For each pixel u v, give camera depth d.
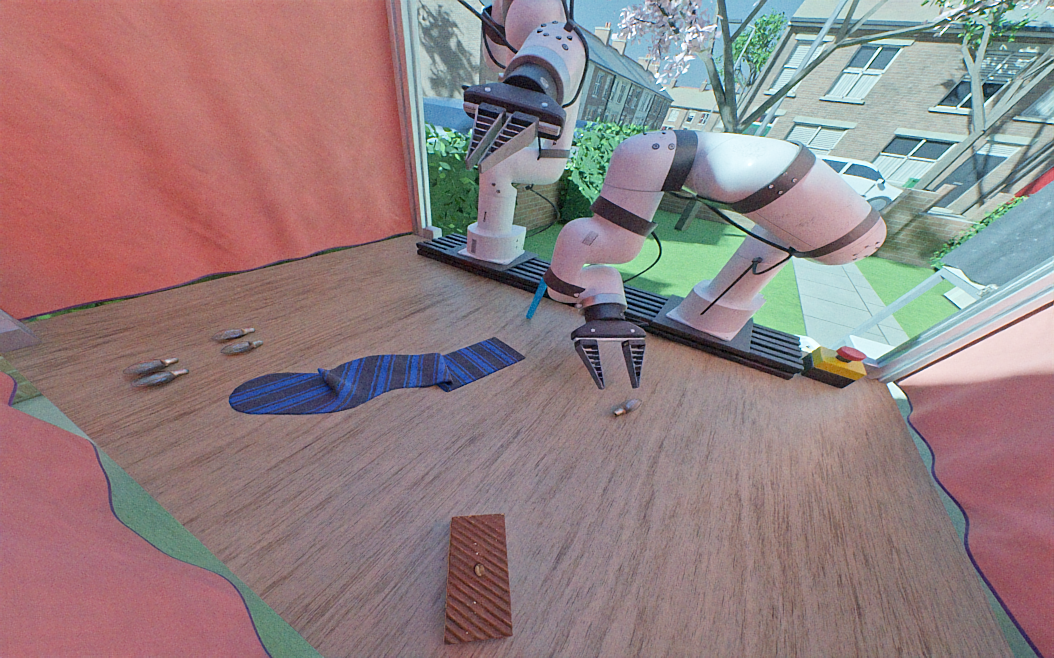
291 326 0.542
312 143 0.648
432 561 0.291
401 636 0.248
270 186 0.624
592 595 0.285
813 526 0.363
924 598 0.316
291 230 0.700
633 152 0.364
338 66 0.604
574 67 0.368
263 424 0.384
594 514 0.344
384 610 0.260
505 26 0.422
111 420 0.365
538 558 0.303
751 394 0.542
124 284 0.539
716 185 0.347
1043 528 0.323
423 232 0.950
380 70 0.671
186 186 0.533
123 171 0.478
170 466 0.331
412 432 0.400
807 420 0.506
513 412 0.447
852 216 0.352
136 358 0.444
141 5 0.410
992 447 0.409
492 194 0.666
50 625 0.128
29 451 0.254
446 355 0.526
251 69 0.521
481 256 0.766
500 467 0.376
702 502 0.370
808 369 0.595
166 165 0.504
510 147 0.345
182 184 0.529
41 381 0.395
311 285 0.658
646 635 0.267
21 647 0.115
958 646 0.287
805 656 0.268
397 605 0.263
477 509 0.333
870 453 0.465
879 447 0.477
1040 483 0.352
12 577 0.131
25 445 0.255
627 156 0.369
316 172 0.686
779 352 0.613
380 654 0.239
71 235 0.466
